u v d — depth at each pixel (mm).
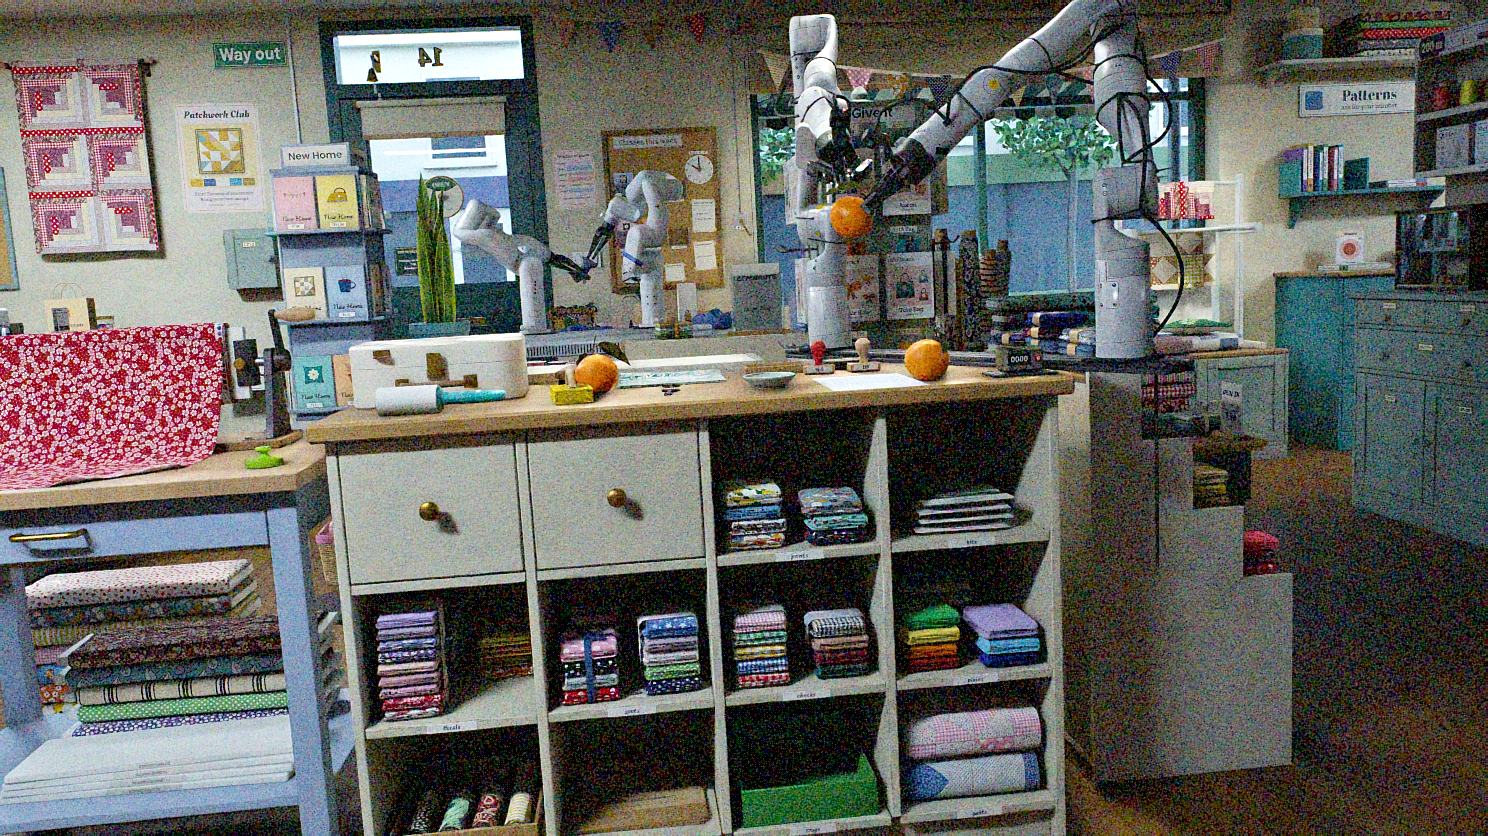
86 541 1860
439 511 1854
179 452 2097
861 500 2121
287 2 5393
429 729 1923
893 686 2002
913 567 2258
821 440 2401
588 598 2389
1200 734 2320
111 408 2134
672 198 4532
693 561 1938
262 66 5582
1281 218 6256
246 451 2135
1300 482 5109
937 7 5913
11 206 5548
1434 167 4464
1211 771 2332
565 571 1917
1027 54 2037
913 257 2789
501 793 2121
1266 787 2257
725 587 2418
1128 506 2242
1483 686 2704
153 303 5674
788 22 5782
